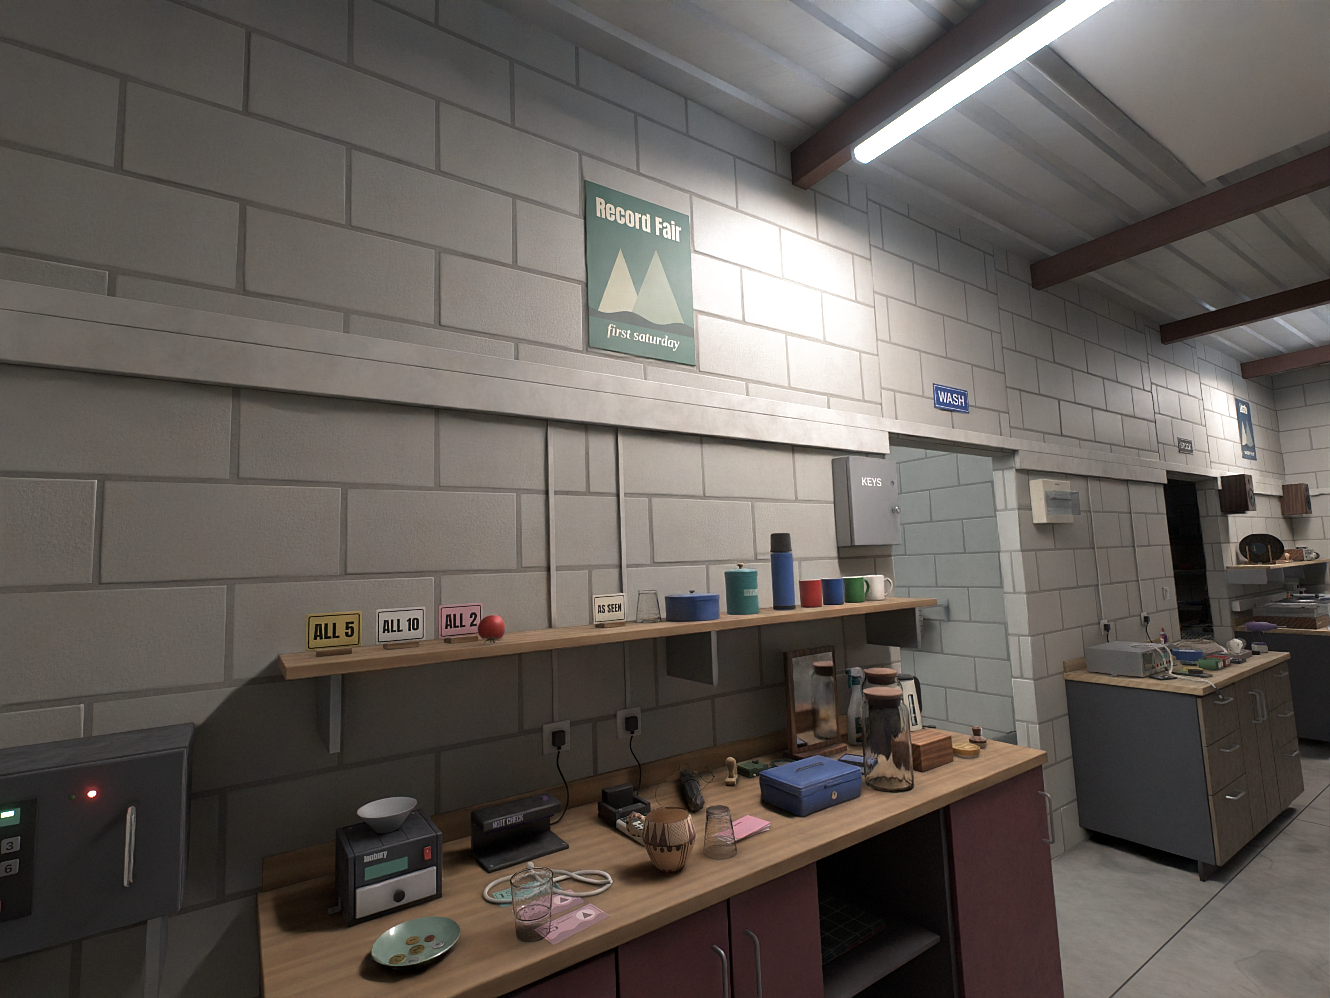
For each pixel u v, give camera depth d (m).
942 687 4.311
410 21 1.791
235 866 1.369
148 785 1.105
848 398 2.706
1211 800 2.956
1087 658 3.459
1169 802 3.085
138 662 1.315
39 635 1.237
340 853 1.319
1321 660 4.716
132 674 1.308
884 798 1.775
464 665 1.687
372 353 1.610
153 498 1.357
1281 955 2.420
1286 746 3.658
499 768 1.709
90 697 1.270
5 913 0.991
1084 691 3.404
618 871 1.410
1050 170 2.906
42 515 1.257
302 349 1.521
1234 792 3.114
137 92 1.417
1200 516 5.308
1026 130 2.615
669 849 1.365
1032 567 3.428
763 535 2.343
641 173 2.201
